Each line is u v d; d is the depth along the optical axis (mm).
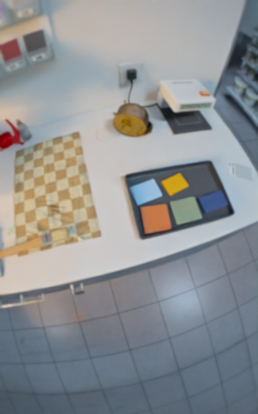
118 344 1118
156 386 977
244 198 545
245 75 1709
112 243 497
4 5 217
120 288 1275
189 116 663
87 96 625
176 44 485
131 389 971
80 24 361
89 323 1176
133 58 519
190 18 387
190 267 1324
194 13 368
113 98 668
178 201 531
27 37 334
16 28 297
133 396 945
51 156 606
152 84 644
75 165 590
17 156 613
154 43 474
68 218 522
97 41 430
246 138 1826
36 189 559
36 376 980
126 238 502
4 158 614
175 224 511
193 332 1138
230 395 884
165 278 1299
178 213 518
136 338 1136
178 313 1199
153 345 1113
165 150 612
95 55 476
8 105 531
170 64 566
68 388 959
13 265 469
